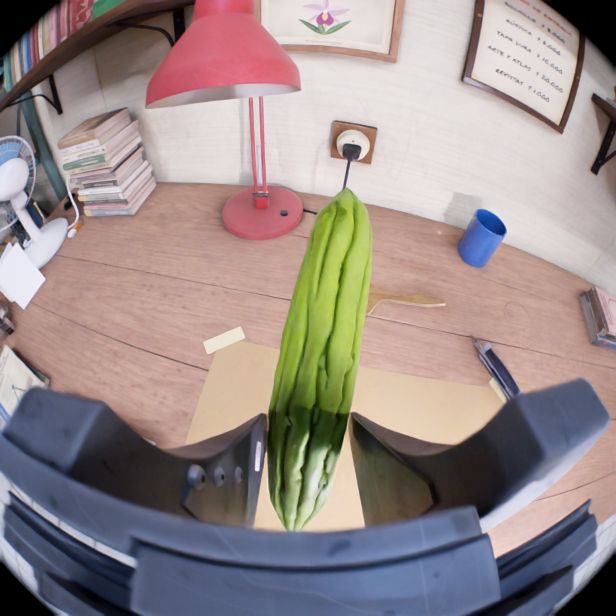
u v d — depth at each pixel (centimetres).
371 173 56.7
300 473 11.2
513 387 37.2
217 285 50.3
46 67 17.5
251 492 9.2
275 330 45.9
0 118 34.0
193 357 42.9
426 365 43.2
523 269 55.8
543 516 26.2
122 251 54.7
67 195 70.6
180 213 60.8
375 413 39.1
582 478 27.9
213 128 53.2
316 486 11.2
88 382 39.0
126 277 50.9
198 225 58.4
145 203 63.6
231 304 48.2
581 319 48.7
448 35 25.2
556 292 52.8
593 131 23.6
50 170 61.3
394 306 48.8
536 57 18.9
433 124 42.6
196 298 48.6
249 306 48.1
